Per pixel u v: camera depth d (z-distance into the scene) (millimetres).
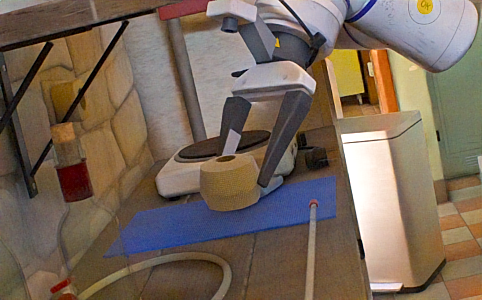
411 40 947
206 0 1871
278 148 821
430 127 4081
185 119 2105
